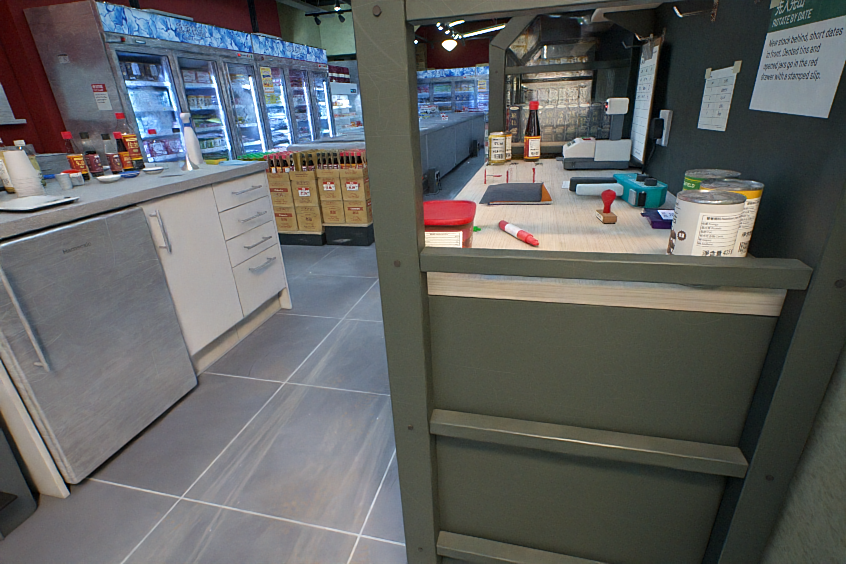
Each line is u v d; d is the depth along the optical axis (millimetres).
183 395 1780
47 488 1376
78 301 1347
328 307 2599
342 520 1259
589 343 592
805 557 535
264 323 2443
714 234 507
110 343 1457
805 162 521
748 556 618
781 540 586
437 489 766
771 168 597
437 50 13219
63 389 1317
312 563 1144
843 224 430
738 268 473
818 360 487
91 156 1873
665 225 764
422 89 13117
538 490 720
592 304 570
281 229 3795
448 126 6688
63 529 1274
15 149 3762
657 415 610
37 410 1256
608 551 736
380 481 1383
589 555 750
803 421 520
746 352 544
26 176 1491
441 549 783
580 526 729
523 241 730
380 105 493
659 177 1151
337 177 3517
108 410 1462
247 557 1168
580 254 529
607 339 583
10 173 1475
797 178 536
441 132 6292
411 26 477
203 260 1898
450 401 690
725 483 627
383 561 1141
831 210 433
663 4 1206
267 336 2301
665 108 1130
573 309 578
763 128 625
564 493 708
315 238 3732
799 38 546
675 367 575
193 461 1499
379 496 1330
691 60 949
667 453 589
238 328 2247
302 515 1281
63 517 1312
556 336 600
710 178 636
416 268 565
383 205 541
